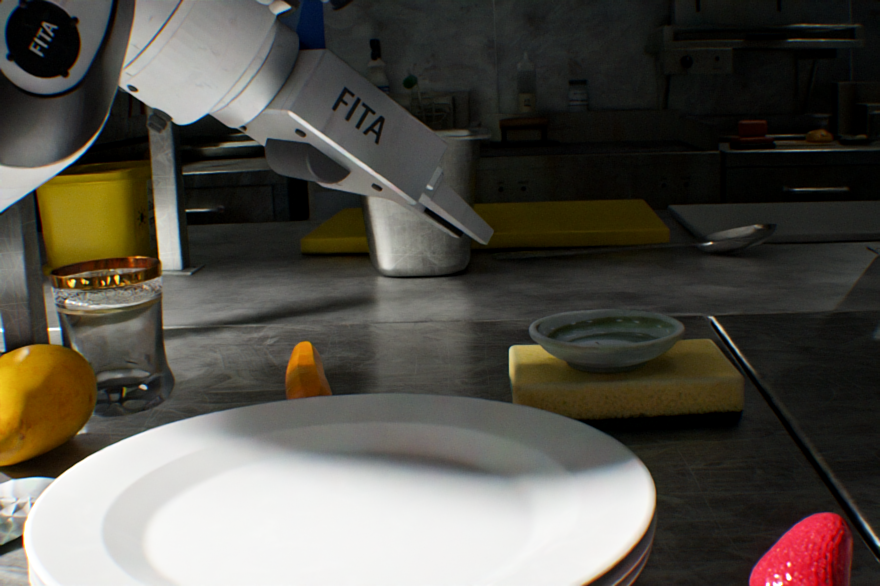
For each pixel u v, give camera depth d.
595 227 1.256
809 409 0.623
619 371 0.617
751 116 3.321
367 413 0.554
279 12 0.490
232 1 0.473
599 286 1.022
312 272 1.169
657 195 2.695
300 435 0.538
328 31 3.477
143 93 0.490
